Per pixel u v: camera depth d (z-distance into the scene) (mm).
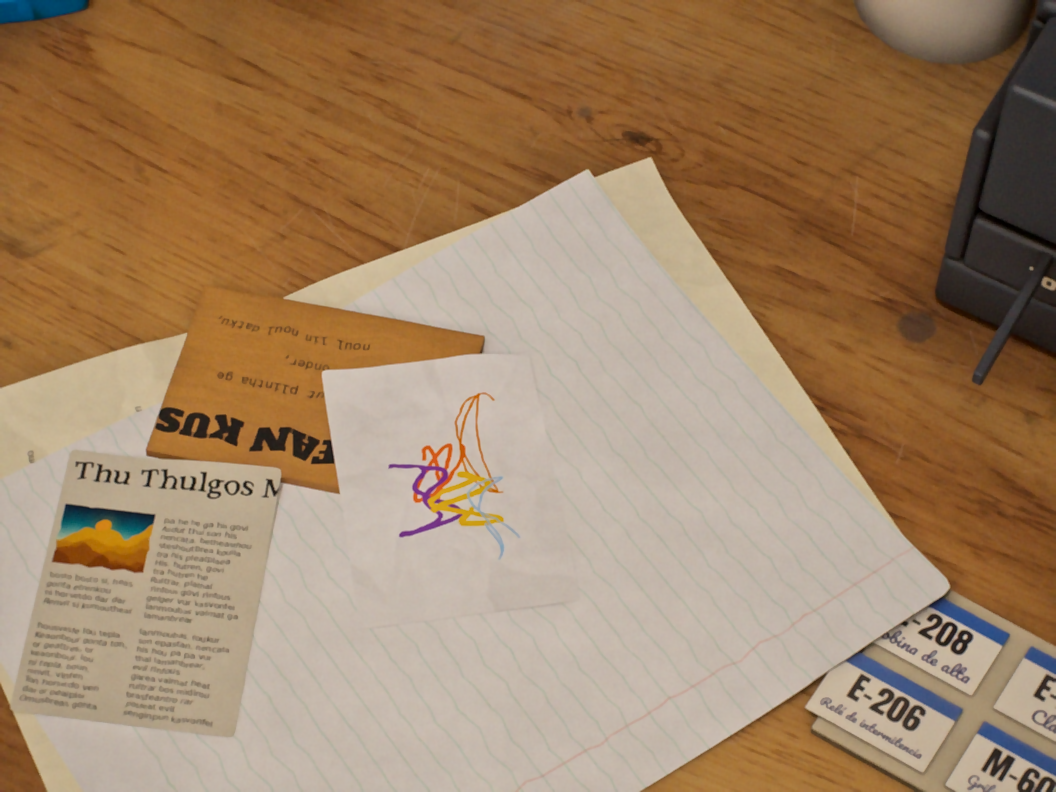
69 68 1039
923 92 1043
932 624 900
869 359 968
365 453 933
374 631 898
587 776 869
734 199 1009
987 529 928
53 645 890
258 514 921
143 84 1035
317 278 983
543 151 1020
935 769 870
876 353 970
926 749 873
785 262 993
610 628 901
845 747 874
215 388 947
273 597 904
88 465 931
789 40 1056
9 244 989
